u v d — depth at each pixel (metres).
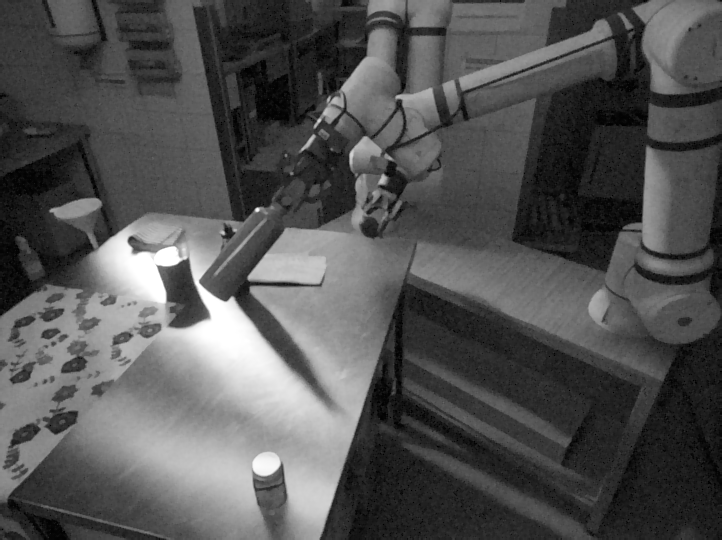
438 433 2.045
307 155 1.021
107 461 0.929
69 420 1.011
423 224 2.011
